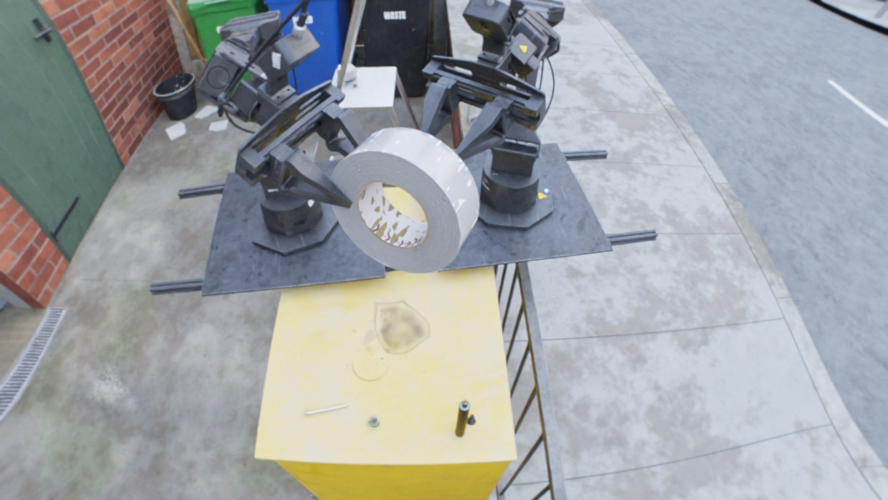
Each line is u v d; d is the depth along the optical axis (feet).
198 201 7.760
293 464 2.390
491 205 3.319
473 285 3.014
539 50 1.812
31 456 4.492
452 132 9.169
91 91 6.997
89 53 6.788
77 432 4.742
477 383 2.556
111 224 7.306
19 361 5.321
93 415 4.928
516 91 1.648
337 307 2.858
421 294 2.952
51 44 5.915
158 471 4.586
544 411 2.772
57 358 5.413
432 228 1.438
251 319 6.205
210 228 7.328
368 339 2.717
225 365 5.692
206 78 1.445
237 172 1.399
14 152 5.373
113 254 6.834
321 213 3.210
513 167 3.184
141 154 8.721
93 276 6.487
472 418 2.338
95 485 4.345
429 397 2.489
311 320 2.784
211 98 1.485
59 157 6.286
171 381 5.438
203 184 8.071
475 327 2.803
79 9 6.413
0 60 5.159
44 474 4.370
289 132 1.451
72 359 5.434
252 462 4.855
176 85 9.640
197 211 7.589
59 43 6.067
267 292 6.529
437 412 2.431
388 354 2.657
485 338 2.754
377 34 8.759
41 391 5.051
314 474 2.568
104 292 6.293
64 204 6.473
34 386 5.089
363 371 2.576
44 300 5.937
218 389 5.449
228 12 7.961
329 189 1.450
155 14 8.869
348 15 9.492
